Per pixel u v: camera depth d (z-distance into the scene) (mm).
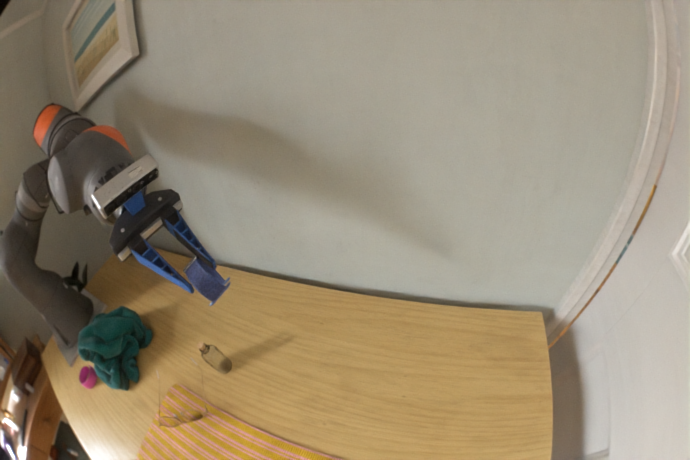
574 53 194
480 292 522
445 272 512
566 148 283
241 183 508
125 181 203
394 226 472
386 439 329
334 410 380
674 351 116
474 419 329
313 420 366
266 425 356
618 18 115
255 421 361
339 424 358
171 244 800
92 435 230
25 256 274
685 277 134
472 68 268
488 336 452
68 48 290
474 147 337
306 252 590
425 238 470
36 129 213
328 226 518
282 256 627
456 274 507
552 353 558
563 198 332
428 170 384
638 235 281
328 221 509
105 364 350
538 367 371
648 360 175
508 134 307
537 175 327
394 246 504
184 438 309
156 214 257
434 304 536
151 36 311
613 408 214
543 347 400
